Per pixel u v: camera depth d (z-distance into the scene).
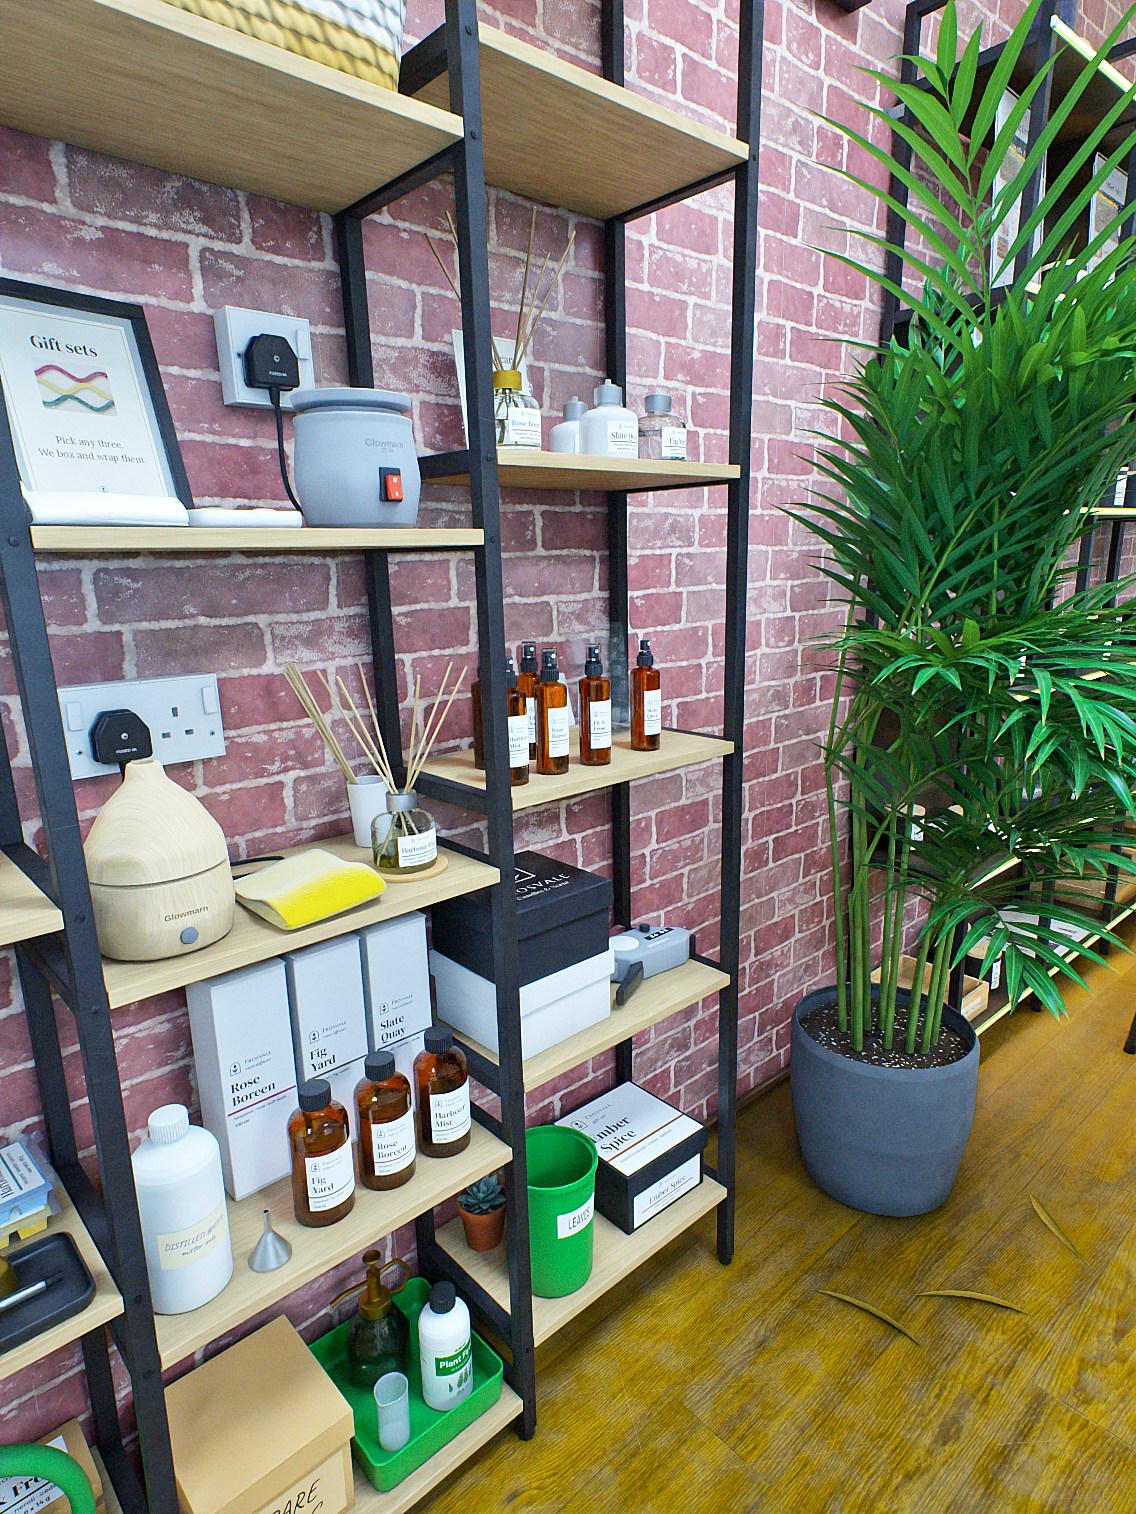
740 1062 1.769
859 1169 1.462
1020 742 1.031
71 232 0.811
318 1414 0.971
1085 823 1.143
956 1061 1.465
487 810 0.950
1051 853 2.029
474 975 1.084
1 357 0.730
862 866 1.390
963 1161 1.618
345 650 1.051
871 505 1.236
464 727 1.185
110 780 0.902
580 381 1.223
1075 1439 1.130
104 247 0.829
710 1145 1.670
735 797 1.215
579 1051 1.088
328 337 0.979
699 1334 1.277
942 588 1.247
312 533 0.752
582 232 1.186
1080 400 1.033
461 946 1.100
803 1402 1.177
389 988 1.048
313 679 1.030
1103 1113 1.748
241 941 0.787
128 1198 0.740
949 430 1.119
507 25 1.067
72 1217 0.842
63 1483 0.809
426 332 1.057
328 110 0.740
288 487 0.917
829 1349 1.251
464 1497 1.073
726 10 1.295
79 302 0.774
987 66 1.480
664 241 1.285
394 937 1.041
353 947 1.006
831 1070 1.445
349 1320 1.182
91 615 0.867
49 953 0.775
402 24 0.780
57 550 0.723
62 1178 0.895
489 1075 1.044
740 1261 1.402
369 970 1.027
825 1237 1.447
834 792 1.846
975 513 1.208
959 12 1.680
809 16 1.412
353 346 0.979
